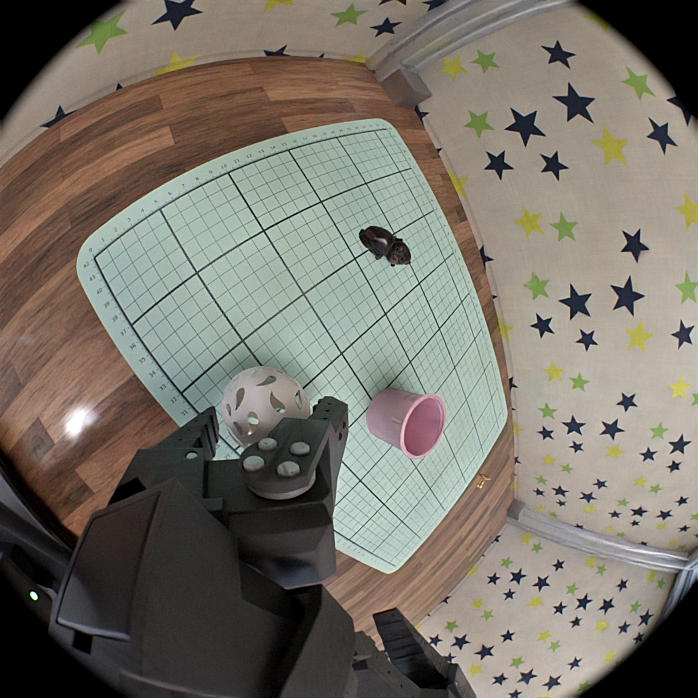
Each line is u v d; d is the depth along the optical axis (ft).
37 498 0.203
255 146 0.462
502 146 0.617
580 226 0.573
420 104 0.704
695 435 0.315
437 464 0.889
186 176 0.393
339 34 0.391
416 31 0.377
